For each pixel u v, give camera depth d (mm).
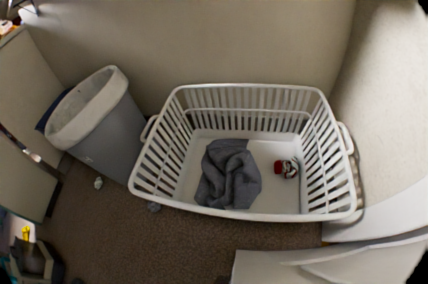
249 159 465
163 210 496
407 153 100
